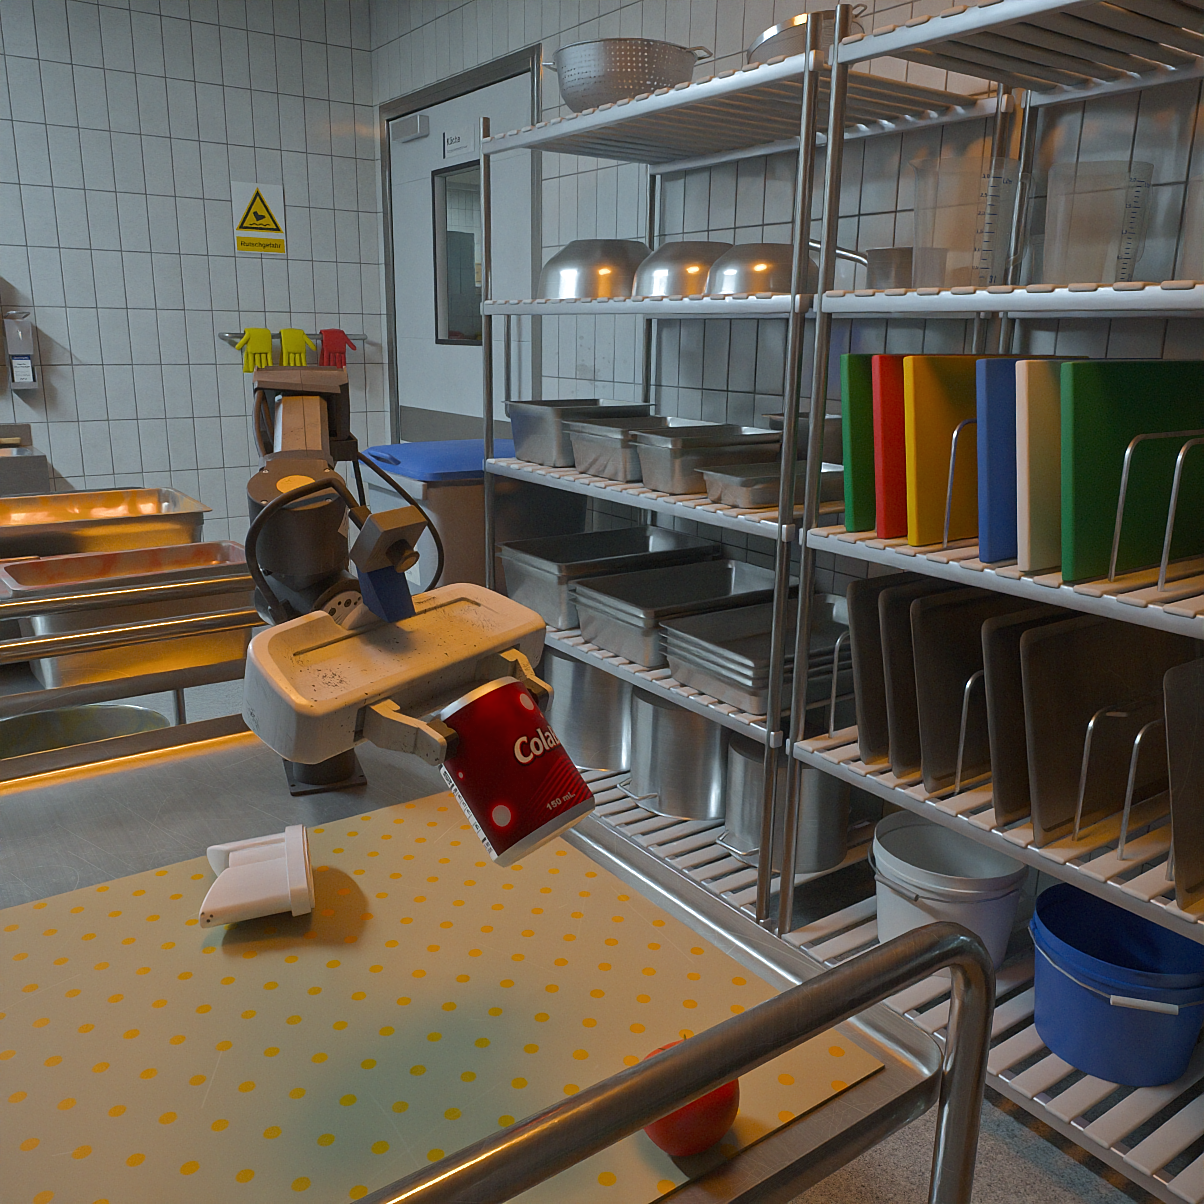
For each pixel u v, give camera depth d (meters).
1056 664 1.581
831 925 2.070
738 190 2.665
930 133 2.188
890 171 2.281
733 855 2.337
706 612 2.387
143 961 0.787
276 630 0.588
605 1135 0.443
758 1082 0.670
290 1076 0.669
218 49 3.935
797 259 1.781
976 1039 0.618
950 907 1.855
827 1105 0.655
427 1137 0.620
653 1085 0.461
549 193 3.354
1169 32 1.550
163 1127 0.625
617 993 0.758
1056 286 1.417
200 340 4.116
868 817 2.537
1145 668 1.725
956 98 2.004
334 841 0.975
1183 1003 1.583
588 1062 0.686
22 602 1.242
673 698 2.231
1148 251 1.859
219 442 4.240
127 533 1.792
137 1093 0.652
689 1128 0.589
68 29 3.652
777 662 1.959
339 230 4.337
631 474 2.353
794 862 2.011
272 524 0.619
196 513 1.848
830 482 2.109
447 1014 0.732
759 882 2.079
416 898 0.880
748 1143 0.619
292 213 4.215
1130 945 1.821
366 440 4.598
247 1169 0.595
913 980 0.561
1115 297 1.349
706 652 2.121
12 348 3.679
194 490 4.223
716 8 2.646
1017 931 2.060
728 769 2.349
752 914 2.113
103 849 0.959
